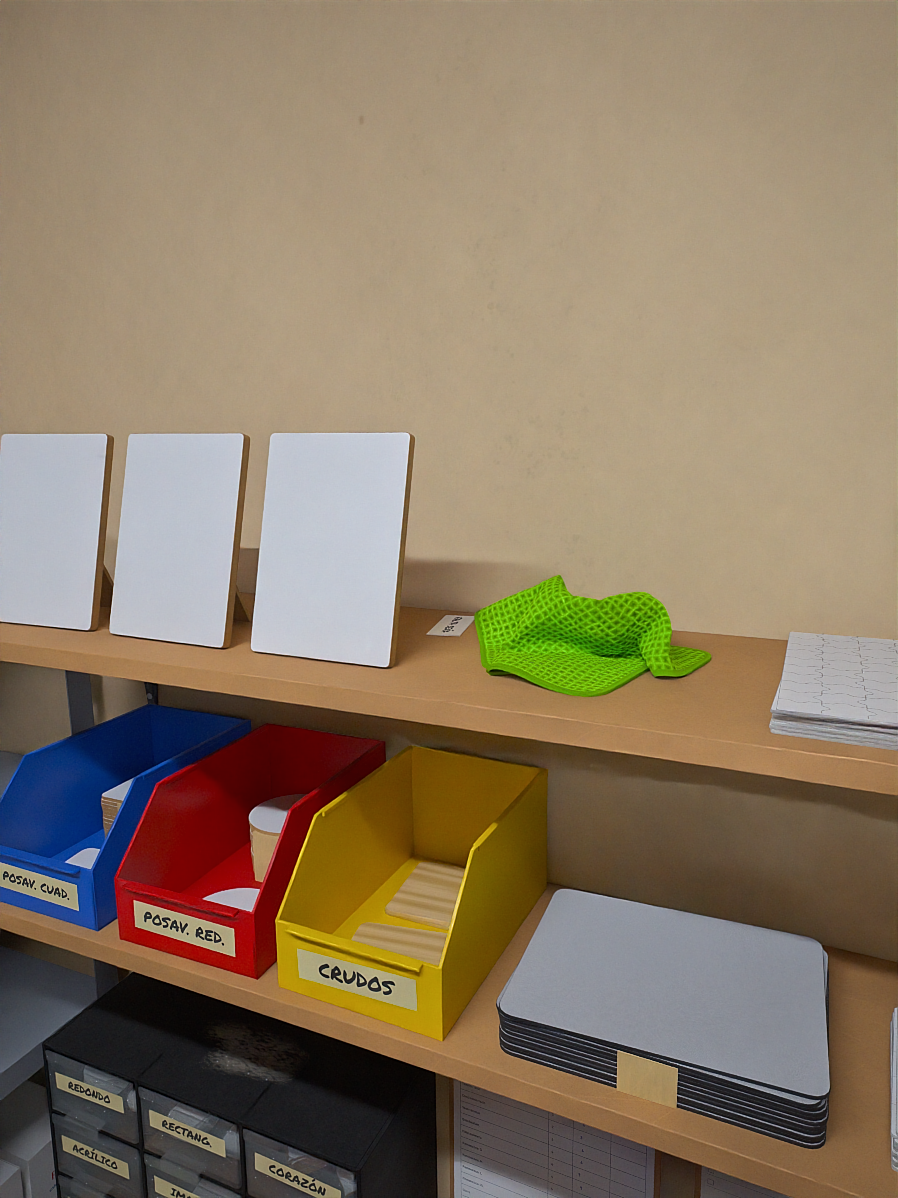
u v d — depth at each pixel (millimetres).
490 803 859
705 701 571
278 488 701
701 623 754
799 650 627
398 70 777
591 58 707
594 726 535
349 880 795
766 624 731
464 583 845
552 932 718
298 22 808
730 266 692
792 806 751
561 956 686
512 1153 915
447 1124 981
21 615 813
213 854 890
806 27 642
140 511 762
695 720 535
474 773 861
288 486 697
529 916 804
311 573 683
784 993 642
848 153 645
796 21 644
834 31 635
